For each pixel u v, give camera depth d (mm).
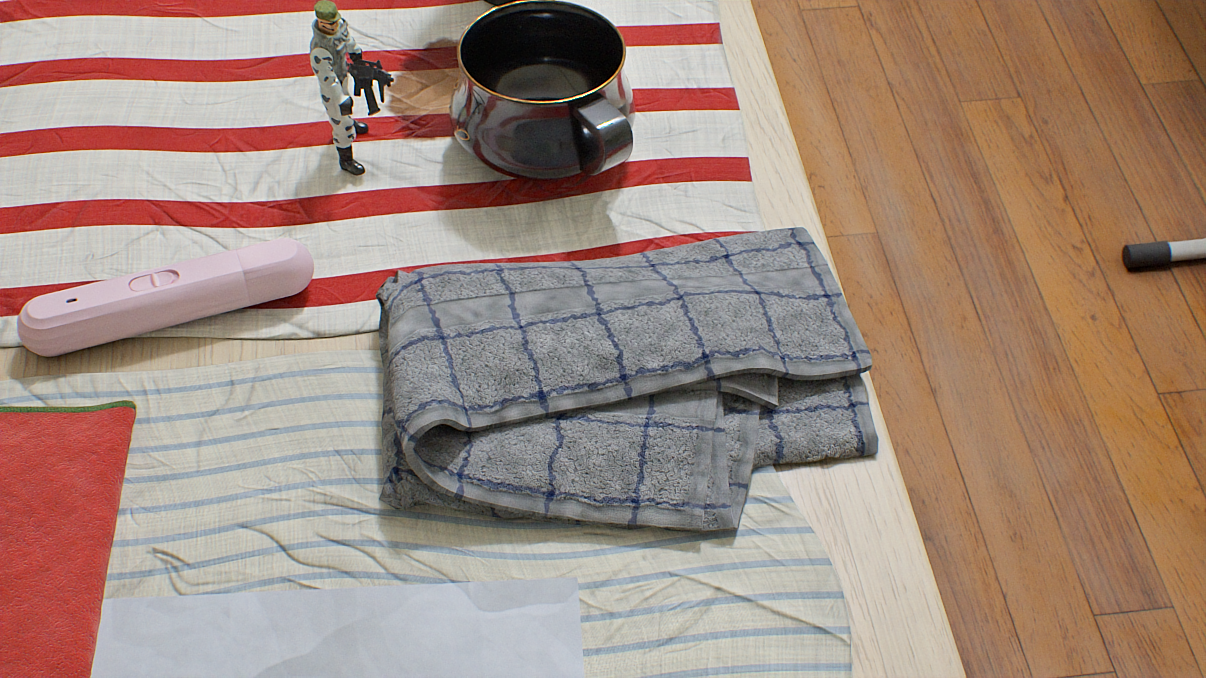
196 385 893
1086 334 2111
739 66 1075
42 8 1103
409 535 833
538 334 874
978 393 2046
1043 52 2477
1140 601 1853
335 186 996
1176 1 2562
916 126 2366
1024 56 2471
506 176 1004
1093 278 2176
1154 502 1941
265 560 822
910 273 2177
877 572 823
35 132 1024
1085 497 1945
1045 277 2176
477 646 791
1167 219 2249
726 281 914
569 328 878
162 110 1039
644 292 898
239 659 785
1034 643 1816
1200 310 2141
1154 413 2029
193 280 906
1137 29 2516
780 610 806
